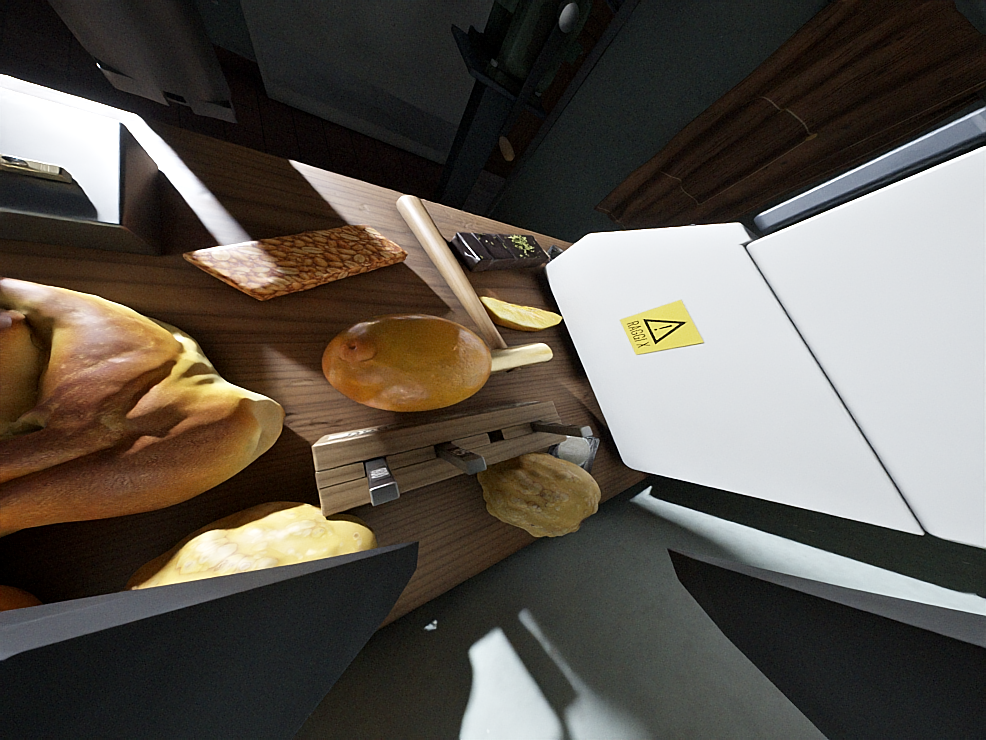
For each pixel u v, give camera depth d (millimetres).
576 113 806
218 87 154
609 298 205
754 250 131
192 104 154
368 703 99
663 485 249
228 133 1009
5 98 102
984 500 93
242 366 128
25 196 95
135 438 78
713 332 152
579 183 840
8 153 97
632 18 635
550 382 229
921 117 321
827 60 368
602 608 126
